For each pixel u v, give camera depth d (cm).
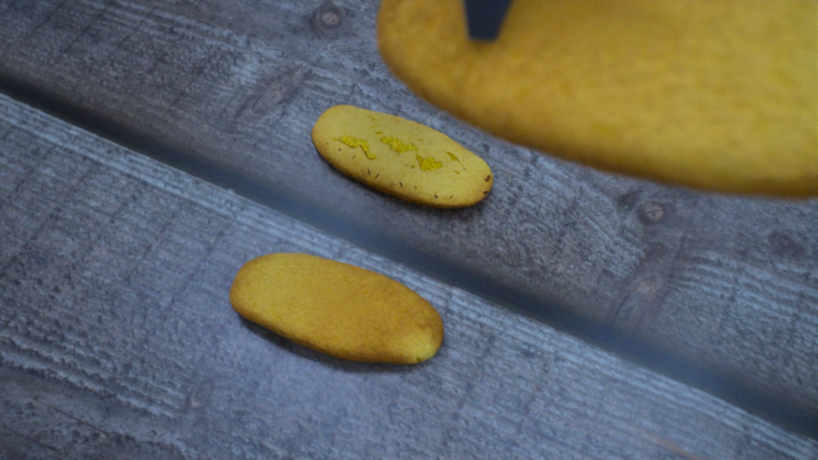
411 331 41.8
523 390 41.6
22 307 45.2
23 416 41.7
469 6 15.4
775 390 41.2
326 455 40.1
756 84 12.9
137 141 51.4
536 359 42.5
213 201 48.7
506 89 15.6
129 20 57.5
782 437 39.8
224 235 47.3
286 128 51.6
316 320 41.6
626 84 14.2
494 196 48.2
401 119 49.4
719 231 46.4
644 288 44.6
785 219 46.7
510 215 47.4
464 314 44.1
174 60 55.2
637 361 42.3
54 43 56.4
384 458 39.9
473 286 45.0
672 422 40.4
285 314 41.7
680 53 13.7
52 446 40.8
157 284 45.7
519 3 15.8
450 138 48.9
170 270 46.2
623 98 14.2
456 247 46.4
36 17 57.9
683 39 13.7
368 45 55.3
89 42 56.4
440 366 42.5
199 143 51.2
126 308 44.9
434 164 47.3
